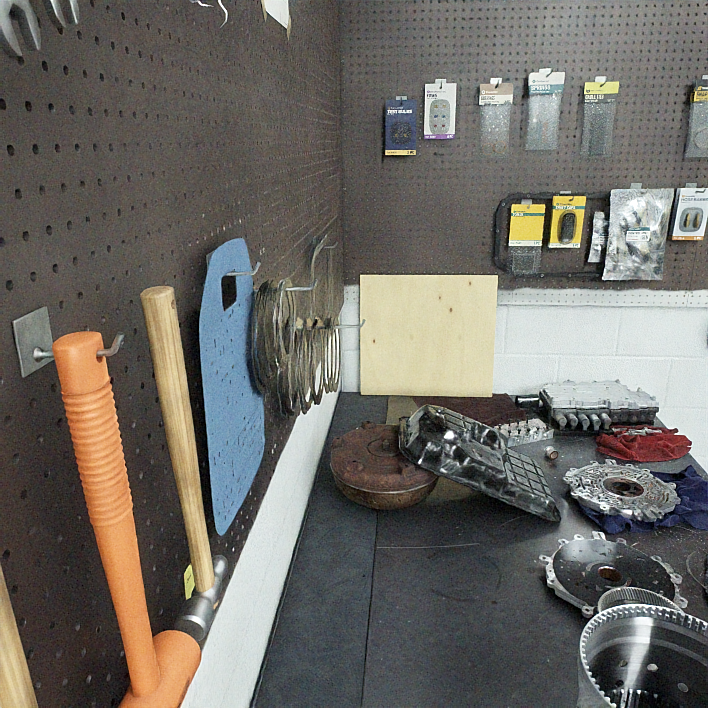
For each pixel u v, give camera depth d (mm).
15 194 368
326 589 1300
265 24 967
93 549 460
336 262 1977
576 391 2058
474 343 2204
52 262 401
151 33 546
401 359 2241
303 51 1309
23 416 373
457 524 1511
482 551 1411
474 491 1652
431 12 1904
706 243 2059
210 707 813
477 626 1193
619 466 1700
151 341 499
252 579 1030
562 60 1917
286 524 1322
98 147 457
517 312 2212
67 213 417
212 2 710
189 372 658
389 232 2137
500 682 1069
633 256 2021
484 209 2085
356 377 2347
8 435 359
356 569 1360
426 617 1217
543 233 2094
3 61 348
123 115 496
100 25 456
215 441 688
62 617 419
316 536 1475
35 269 383
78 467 397
